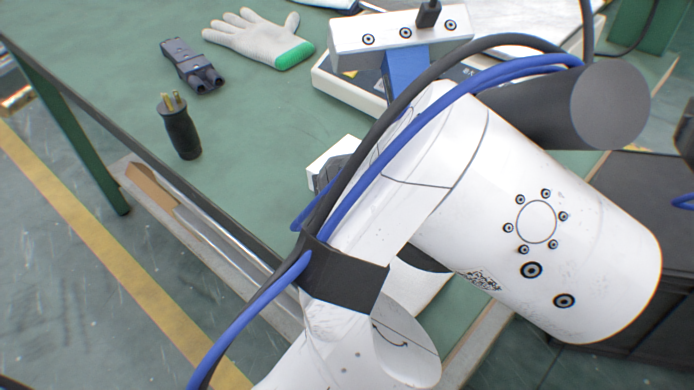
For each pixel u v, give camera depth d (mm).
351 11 867
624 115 170
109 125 699
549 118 179
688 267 957
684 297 998
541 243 169
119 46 837
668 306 1047
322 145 623
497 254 172
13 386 198
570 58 181
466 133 161
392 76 280
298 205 549
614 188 1118
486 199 163
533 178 168
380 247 169
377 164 158
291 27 820
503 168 164
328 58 678
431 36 279
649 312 1079
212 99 709
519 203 165
